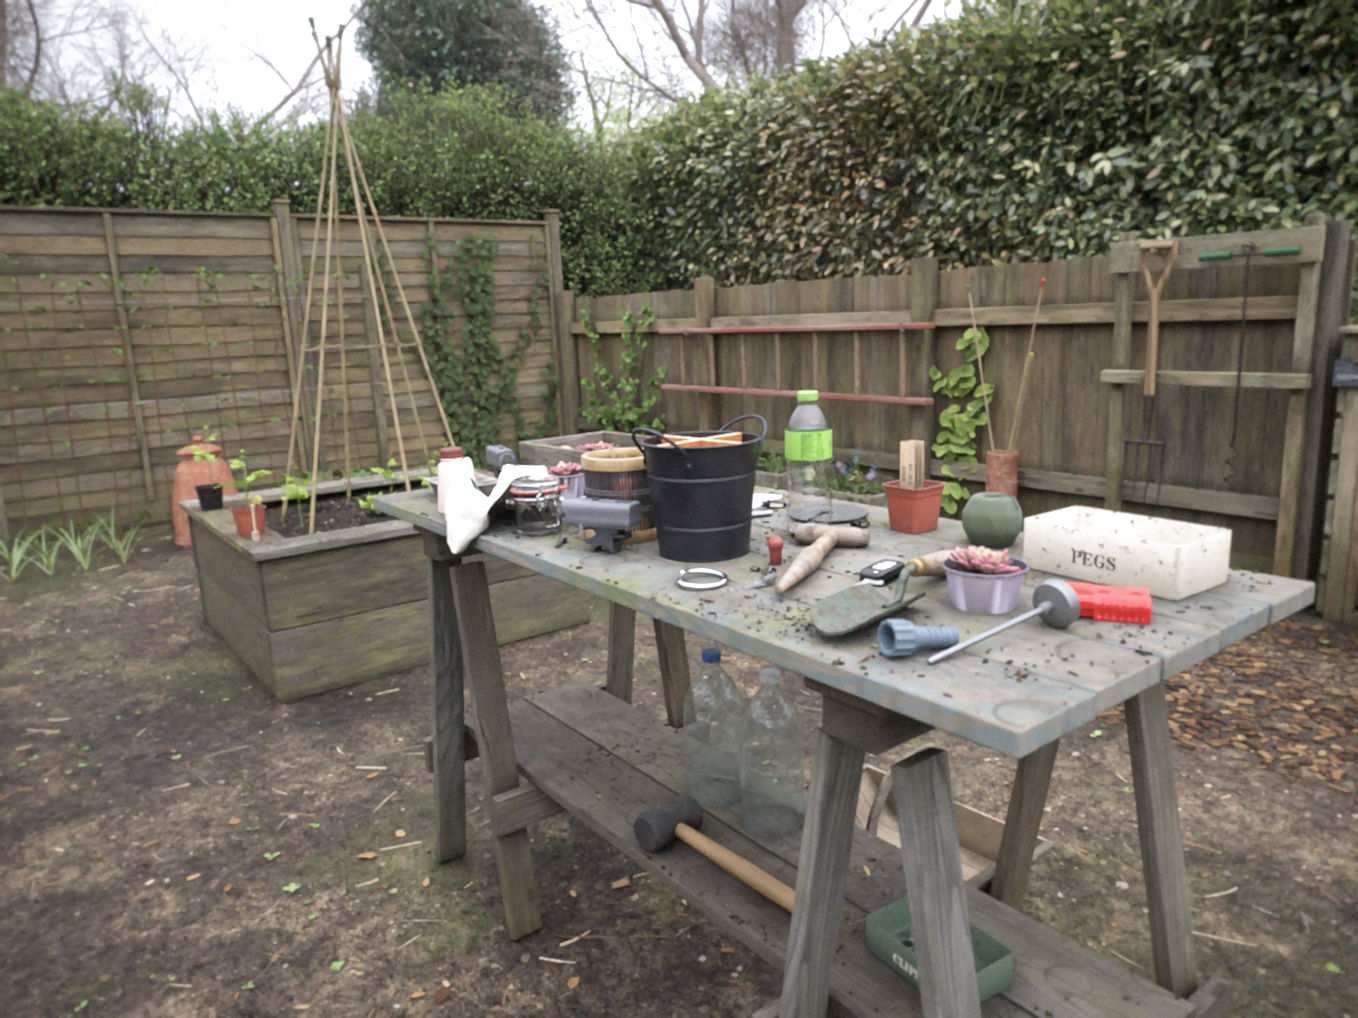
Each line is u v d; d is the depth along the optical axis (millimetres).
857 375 4622
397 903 1828
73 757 2520
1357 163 4302
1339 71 4207
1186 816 2008
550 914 1769
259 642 2937
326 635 2881
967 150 5650
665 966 1613
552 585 3348
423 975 1619
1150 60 4663
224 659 3233
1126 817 2015
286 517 3489
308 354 5967
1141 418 3700
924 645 861
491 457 1858
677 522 1211
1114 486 3688
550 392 7077
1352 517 3059
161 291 5448
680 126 7835
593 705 1967
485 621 1675
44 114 5978
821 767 952
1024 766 1247
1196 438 3546
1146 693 1112
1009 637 900
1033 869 1839
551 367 7002
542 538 1392
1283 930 1643
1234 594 1000
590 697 2010
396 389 6360
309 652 2857
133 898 1873
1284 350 3264
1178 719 2477
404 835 2061
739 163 7038
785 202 6887
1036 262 5221
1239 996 1489
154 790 2311
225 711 2786
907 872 879
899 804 874
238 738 2600
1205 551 1000
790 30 13489
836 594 977
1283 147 4374
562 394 7113
